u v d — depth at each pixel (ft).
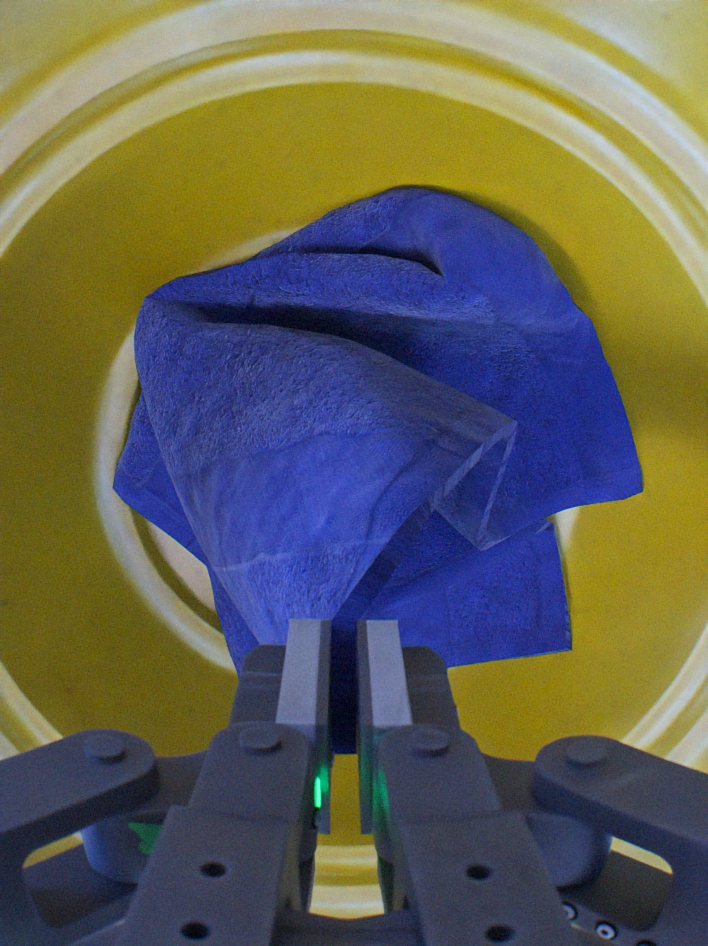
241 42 0.670
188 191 0.786
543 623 0.801
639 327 0.786
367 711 0.303
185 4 0.650
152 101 0.684
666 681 0.662
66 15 0.606
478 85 0.707
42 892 0.202
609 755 0.253
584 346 0.799
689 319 0.727
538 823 0.235
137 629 0.782
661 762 0.242
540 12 0.662
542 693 0.751
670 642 0.690
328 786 0.289
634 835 0.207
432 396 0.596
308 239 0.827
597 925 0.207
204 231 0.838
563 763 0.251
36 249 0.699
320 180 0.827
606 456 0.809
